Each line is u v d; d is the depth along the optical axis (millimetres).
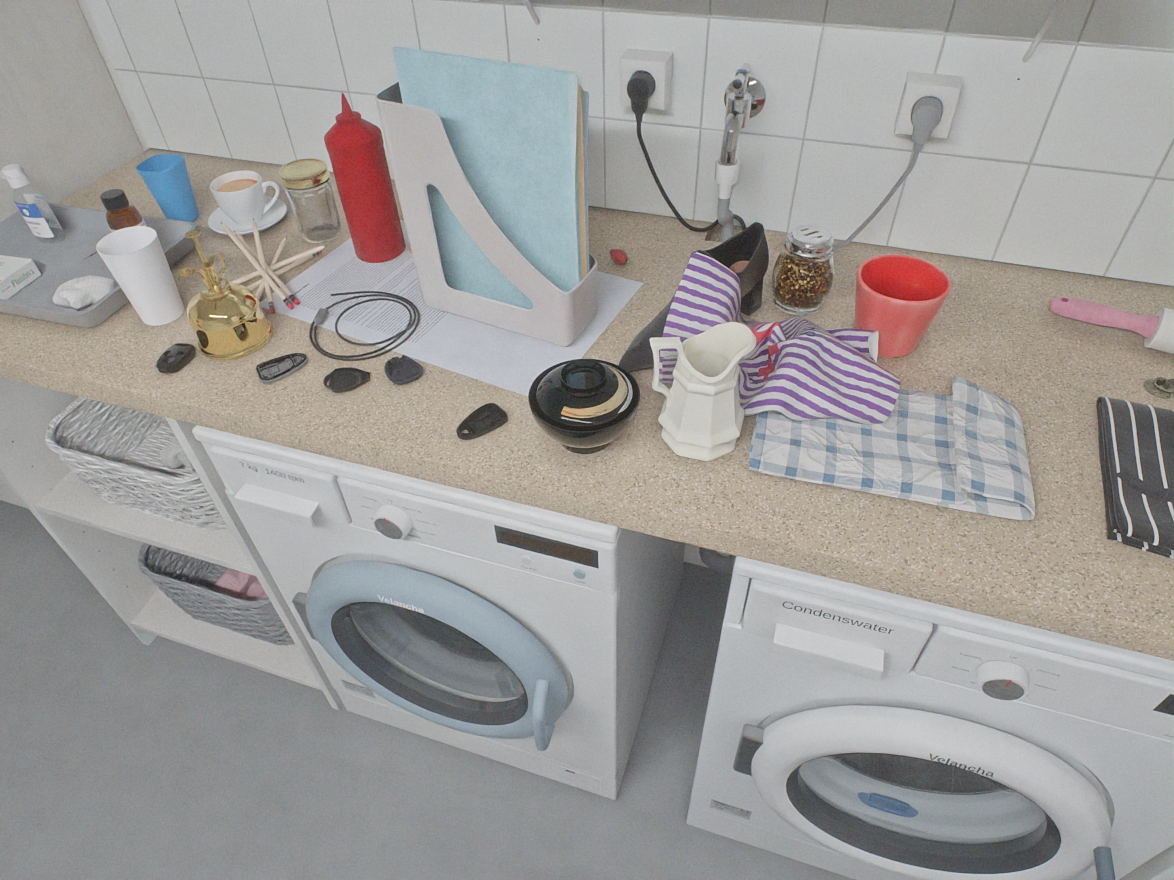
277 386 959
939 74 972
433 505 943
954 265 1111
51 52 1297
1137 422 850
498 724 1270
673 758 1527
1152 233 1019
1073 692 794
